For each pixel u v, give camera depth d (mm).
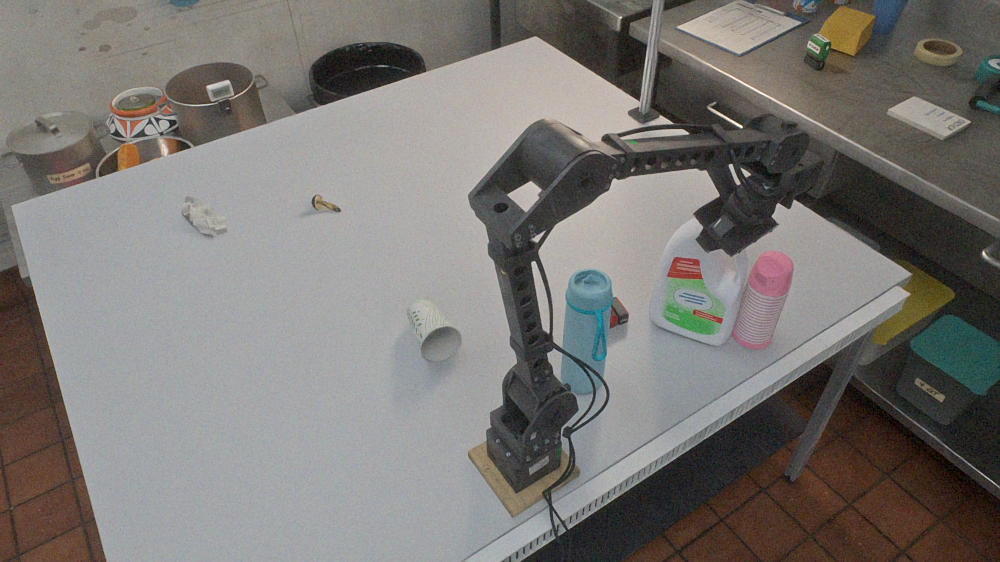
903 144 1582
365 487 1122
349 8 2598
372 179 1705
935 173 1504
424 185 1684
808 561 1832
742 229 1096
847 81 1782
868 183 2411
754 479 2000
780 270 1185
